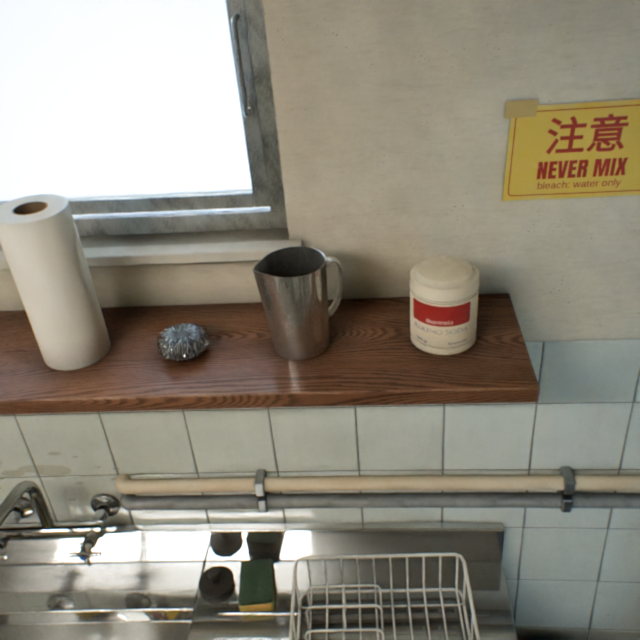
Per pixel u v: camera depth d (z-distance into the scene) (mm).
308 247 970
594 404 1197
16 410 966
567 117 939
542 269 1066
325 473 1325
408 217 1031
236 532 1393
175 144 1050
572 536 1376
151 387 957
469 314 942
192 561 1450
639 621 1502
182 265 1097
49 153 1070
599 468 1276
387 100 940
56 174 1088
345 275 1091
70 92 1018
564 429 1231
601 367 1154
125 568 1450
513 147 964
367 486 1286
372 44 904
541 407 1207
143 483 1324
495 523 1359
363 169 995
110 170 1079
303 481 1297
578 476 1259
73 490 1386
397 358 969
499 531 1347
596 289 1080
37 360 1032
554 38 890
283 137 976
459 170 988
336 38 902
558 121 942
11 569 1475
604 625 1517
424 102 939
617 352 1136
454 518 1370
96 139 1053
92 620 1391
